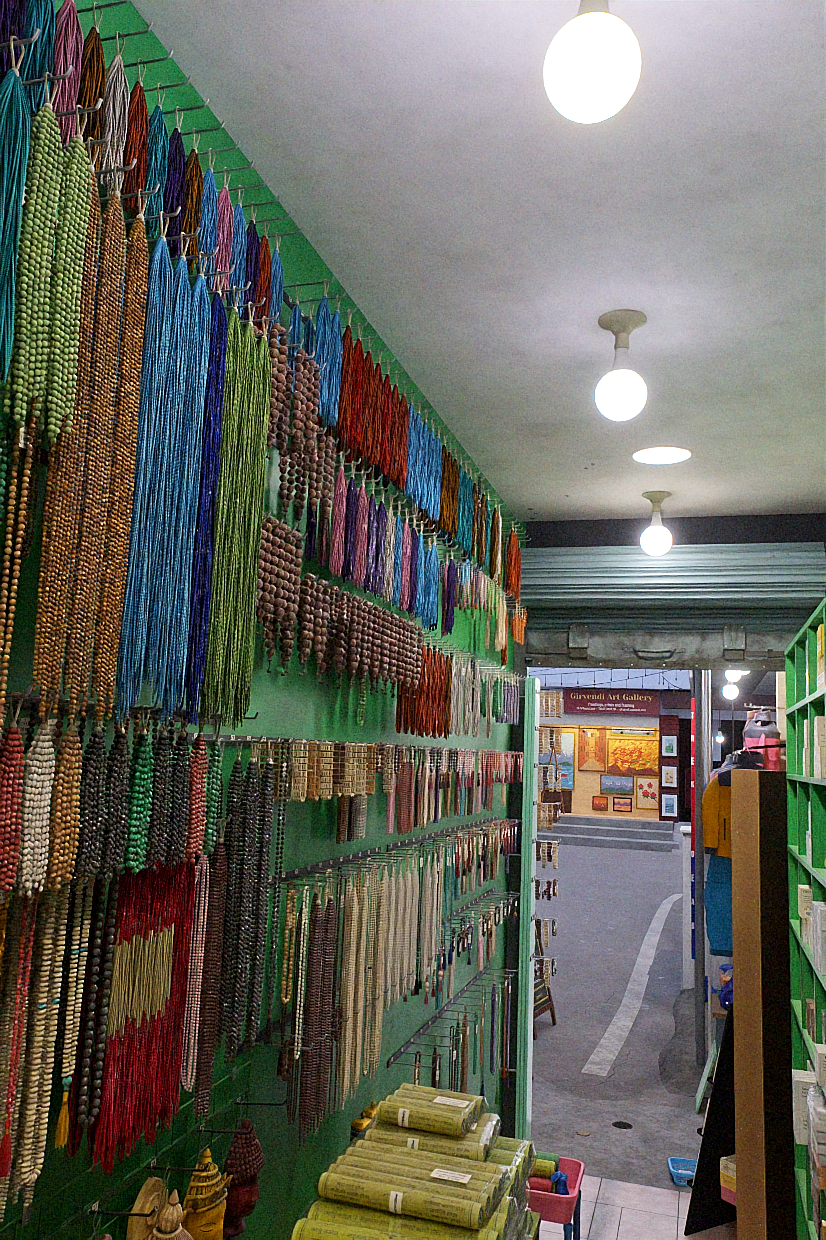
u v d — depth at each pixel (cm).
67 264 115.1
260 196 211.6
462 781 371.4
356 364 233.4
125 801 137.0
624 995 786.8
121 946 143.9
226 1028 183.2
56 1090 145.7
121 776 135.8
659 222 223.0
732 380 312.4
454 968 352.1
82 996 144.7
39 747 119.9
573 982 818.1
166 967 155.0
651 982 823.1
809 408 334.4
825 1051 286.9
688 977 789.2
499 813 463.3
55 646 115.9
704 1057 605.7
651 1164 474.8
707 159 199.6
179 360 143.2
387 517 258.1
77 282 116.3
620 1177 458.5
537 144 196.6
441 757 324.5
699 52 170.2
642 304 262.9
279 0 162.4
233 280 179.5
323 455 210.7
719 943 588.1
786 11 160.8
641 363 301.7
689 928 793.9
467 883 399.8
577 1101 554.9
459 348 295.8
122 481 129.5
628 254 237.4
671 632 477.9
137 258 132.4
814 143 193.6
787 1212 383.7
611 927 993.9
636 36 167.0
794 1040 385.0
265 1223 215.4
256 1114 210.6
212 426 152.0
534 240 232.6
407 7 162.6
